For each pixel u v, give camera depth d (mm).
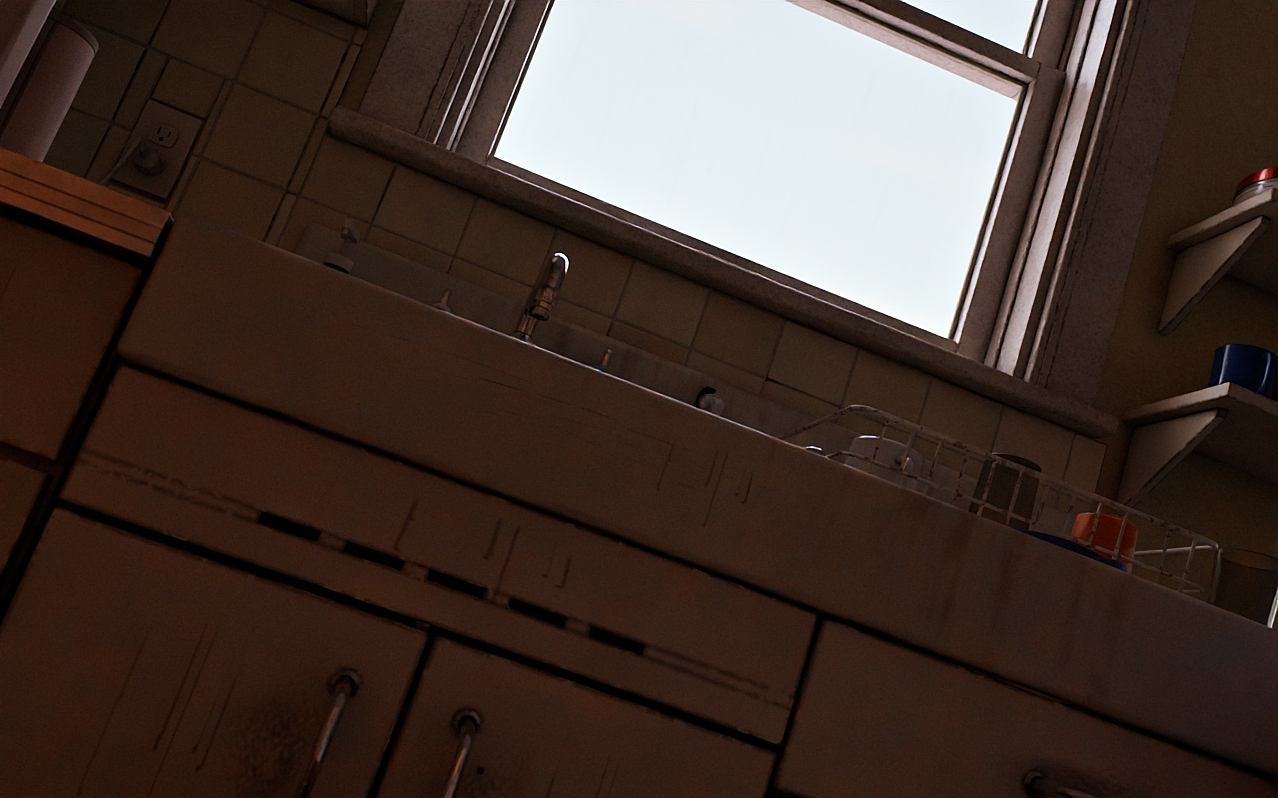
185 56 1563
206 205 1537
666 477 966
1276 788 1042
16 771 850
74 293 921
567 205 1589
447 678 918
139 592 885
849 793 966
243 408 921
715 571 969
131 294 929
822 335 1678
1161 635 1030
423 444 931
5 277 912
